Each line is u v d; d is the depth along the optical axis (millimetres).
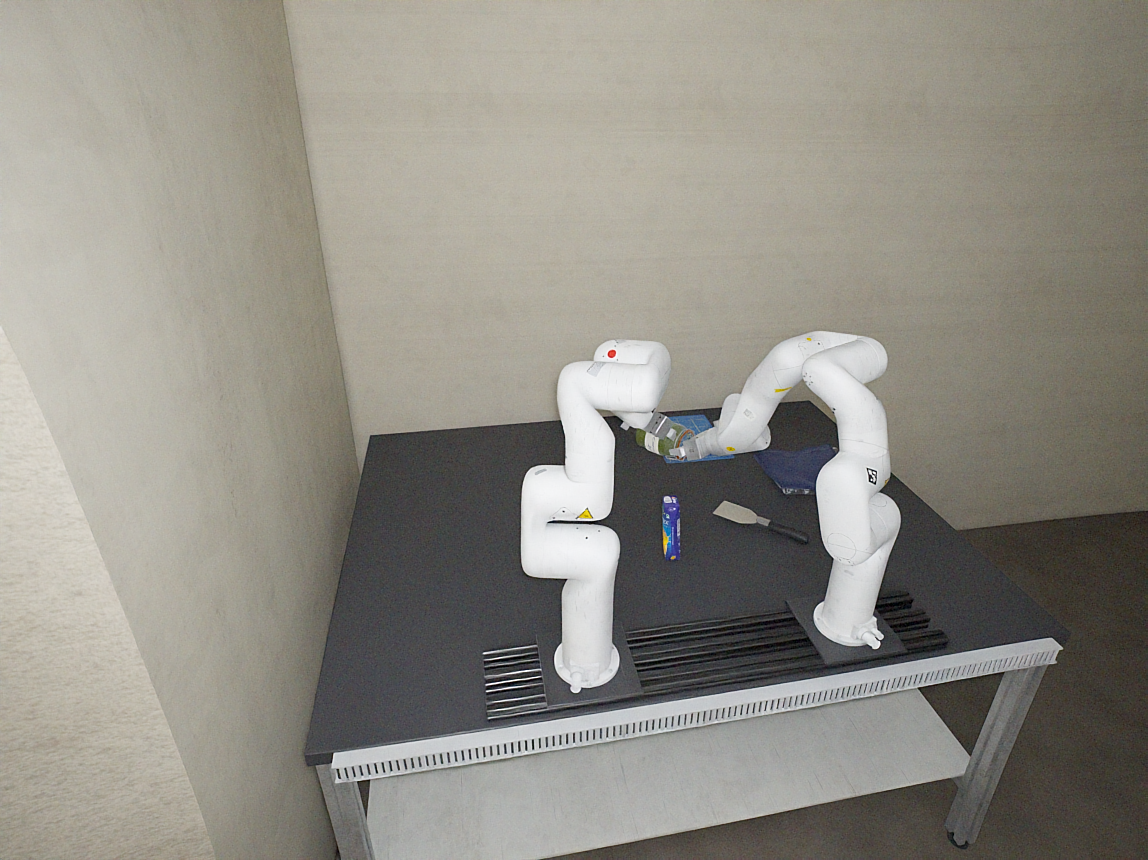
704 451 1646
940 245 2378
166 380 984
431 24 1825
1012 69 2144
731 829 1796
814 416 2336
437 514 1785
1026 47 2122
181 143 1081
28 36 764
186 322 1064
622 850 1743
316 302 1929
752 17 1951
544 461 2038
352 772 1142
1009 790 1910
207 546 1088
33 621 814
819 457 2024
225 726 1104
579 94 1967
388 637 1392
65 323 752
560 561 1131
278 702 1373
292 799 1413
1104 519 3107
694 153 2096
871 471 1171
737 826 1803
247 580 1254
